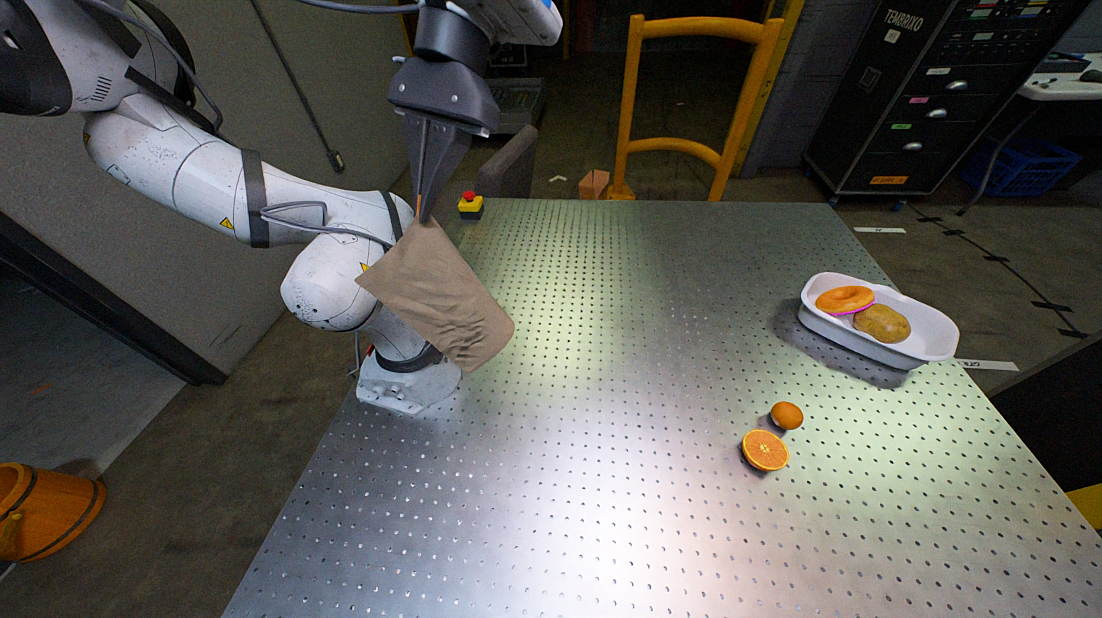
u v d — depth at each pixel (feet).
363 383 2.330
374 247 1.532
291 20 6.436
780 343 2.536
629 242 3.452
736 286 2.958
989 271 6.422
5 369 6.000
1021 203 7.826
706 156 7.441
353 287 1.412
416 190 1.096
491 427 2.209
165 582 3.813
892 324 2.348
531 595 1.633
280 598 1.673
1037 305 5.824
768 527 1.770
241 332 5.847
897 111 6.430
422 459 2.093
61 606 3.715
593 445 2.098
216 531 4.130
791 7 6.694
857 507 1.810
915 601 1.552
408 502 1.934
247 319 5.937
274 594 1.695
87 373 5.850
